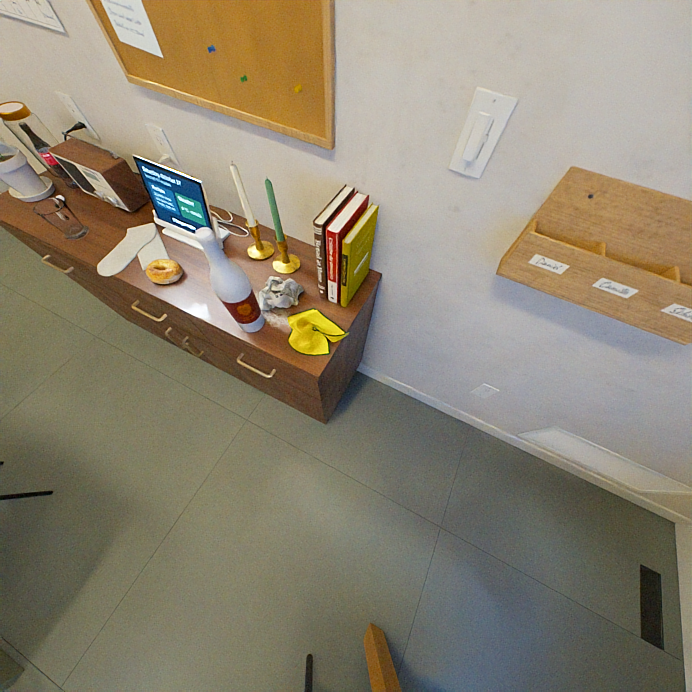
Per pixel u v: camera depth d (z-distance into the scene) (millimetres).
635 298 488
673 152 363
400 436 1397
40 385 1419
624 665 1042
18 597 1039
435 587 1121
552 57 345
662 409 747
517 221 522
